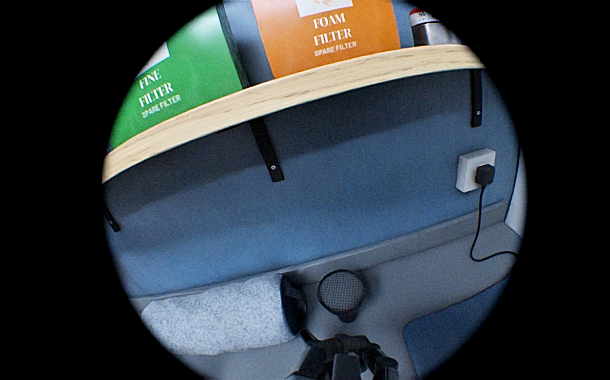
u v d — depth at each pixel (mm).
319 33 169
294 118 321
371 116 332
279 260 476
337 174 379
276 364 347
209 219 398
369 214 436
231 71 187
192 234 412
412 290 412
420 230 472
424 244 482
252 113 139
